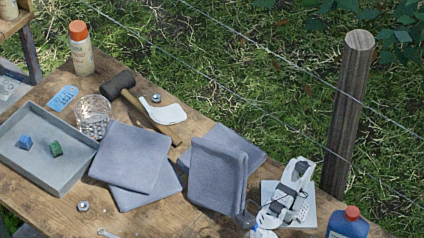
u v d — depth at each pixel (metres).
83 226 2.396
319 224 2.407
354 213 2.156
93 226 2.396
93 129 2.605
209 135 2.572
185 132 2.602
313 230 2.395
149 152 2.486
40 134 2.588
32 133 2.590
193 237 2.378
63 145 2.564
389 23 3.949
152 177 2.446
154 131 2.603
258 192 2.471
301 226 2.386
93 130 2.537
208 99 3.773
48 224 2.398
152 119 2.594
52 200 2.447
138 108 2.620
